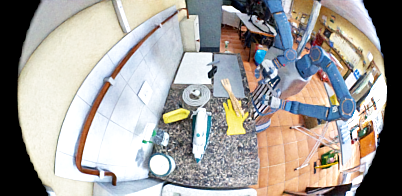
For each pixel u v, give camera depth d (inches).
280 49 22.79
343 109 5.61
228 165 17.66
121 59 11.31
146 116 18.45
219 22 42.26
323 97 60.54
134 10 11.42
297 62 18.56
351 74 39.44
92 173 4.35
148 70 18.56
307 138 43.84
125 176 9.99
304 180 27.23
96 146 6.82
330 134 38.37
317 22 99.49
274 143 47.35
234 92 28.25
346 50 46.25
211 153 19.48
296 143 44.15
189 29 34.36
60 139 2.52
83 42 5.24
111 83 8.93
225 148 19.93
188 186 16.36
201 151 16.98
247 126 22.48
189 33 35.72
